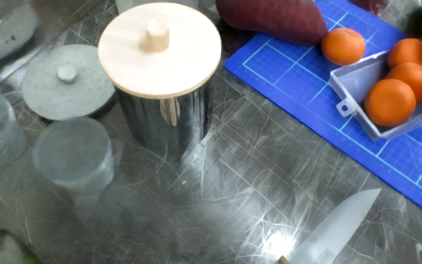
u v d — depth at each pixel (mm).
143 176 395
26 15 429
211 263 354
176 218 374
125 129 423
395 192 392
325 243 359
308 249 356
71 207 378
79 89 435
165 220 373
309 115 433
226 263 354
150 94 288
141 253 357
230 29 500
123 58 305
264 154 410
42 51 476
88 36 490
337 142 416
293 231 370
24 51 454
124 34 317
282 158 409
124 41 313
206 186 391
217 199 385
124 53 307
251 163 405
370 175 401
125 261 353
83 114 418
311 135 423
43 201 380
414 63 424
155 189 389
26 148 409
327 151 414
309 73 463
